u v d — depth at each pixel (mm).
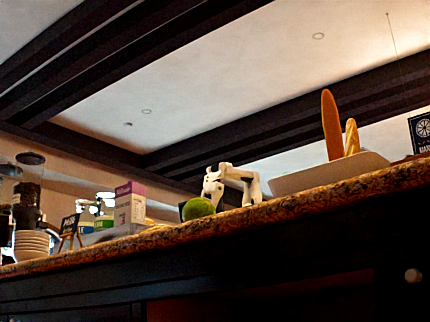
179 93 7150
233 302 1722
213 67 6558
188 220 1394
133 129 8154
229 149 8485
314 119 7577
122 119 7817
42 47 5542
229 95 7251
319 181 1161
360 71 6716
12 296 1823
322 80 6925
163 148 8867
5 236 2296
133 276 1430
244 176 1724
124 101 7298
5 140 7851
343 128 7788
